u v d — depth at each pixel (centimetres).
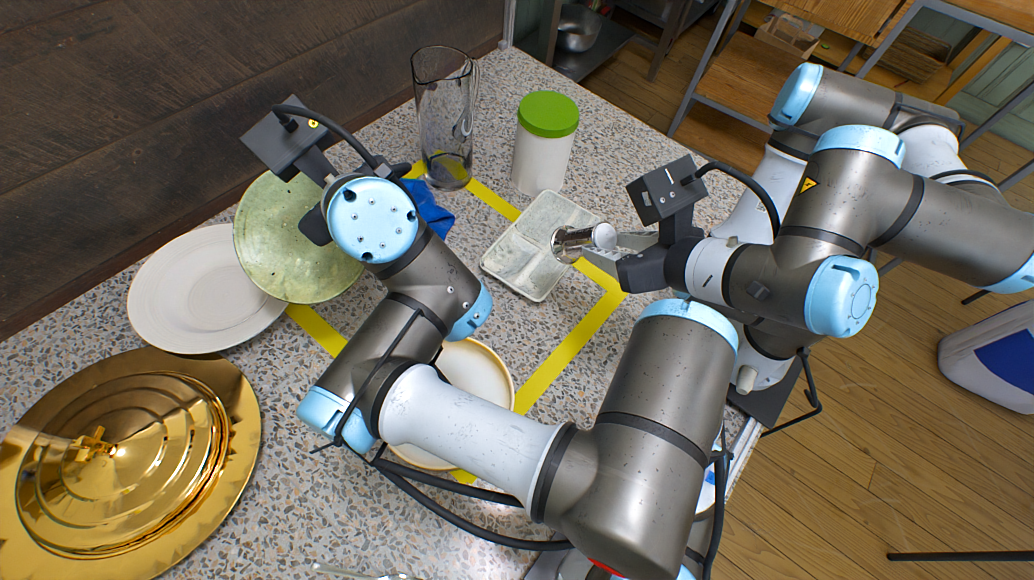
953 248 34.2
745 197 57.9
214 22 64.3
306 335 73.0
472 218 88.8
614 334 79.3
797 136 51.3
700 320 30.6
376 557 58.9
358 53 86.0
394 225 33.2
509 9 110.3
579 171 98.6
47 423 58.3
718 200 98.8
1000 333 153.2
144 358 65.6
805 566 133.6
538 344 76.7
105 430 57.2
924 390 168.2
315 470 63.2
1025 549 143.1
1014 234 33.1
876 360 172.5
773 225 40.5
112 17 55.4
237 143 77.7
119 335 69.7
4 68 50.8
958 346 167.5
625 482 25.1
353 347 34.3
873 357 173.0
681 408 27.4
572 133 82.3
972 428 162.5
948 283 196.4
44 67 53.3
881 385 167.3
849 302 32.9
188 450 58.1
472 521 62.2
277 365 70.0
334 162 92.2
